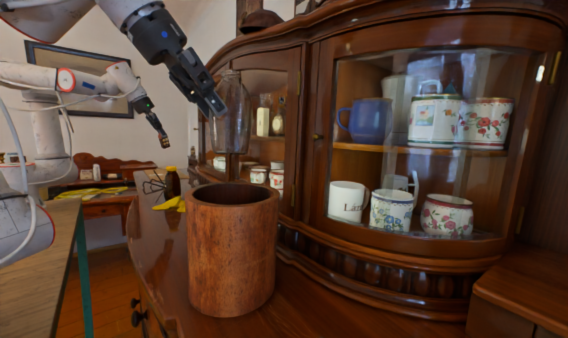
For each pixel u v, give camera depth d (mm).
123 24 325
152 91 2547
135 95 910
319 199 492
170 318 387
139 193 1080
